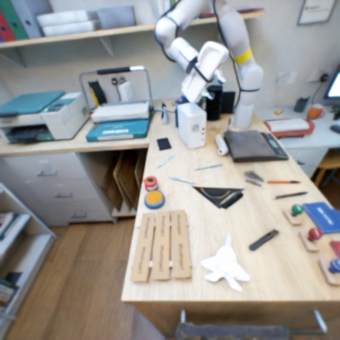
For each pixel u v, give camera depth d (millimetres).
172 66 1394
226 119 1169
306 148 1148
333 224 551
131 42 1295
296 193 661
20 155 1127
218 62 562
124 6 1013
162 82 1473
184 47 619
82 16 1007
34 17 1006
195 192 724
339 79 1267
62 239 1617
